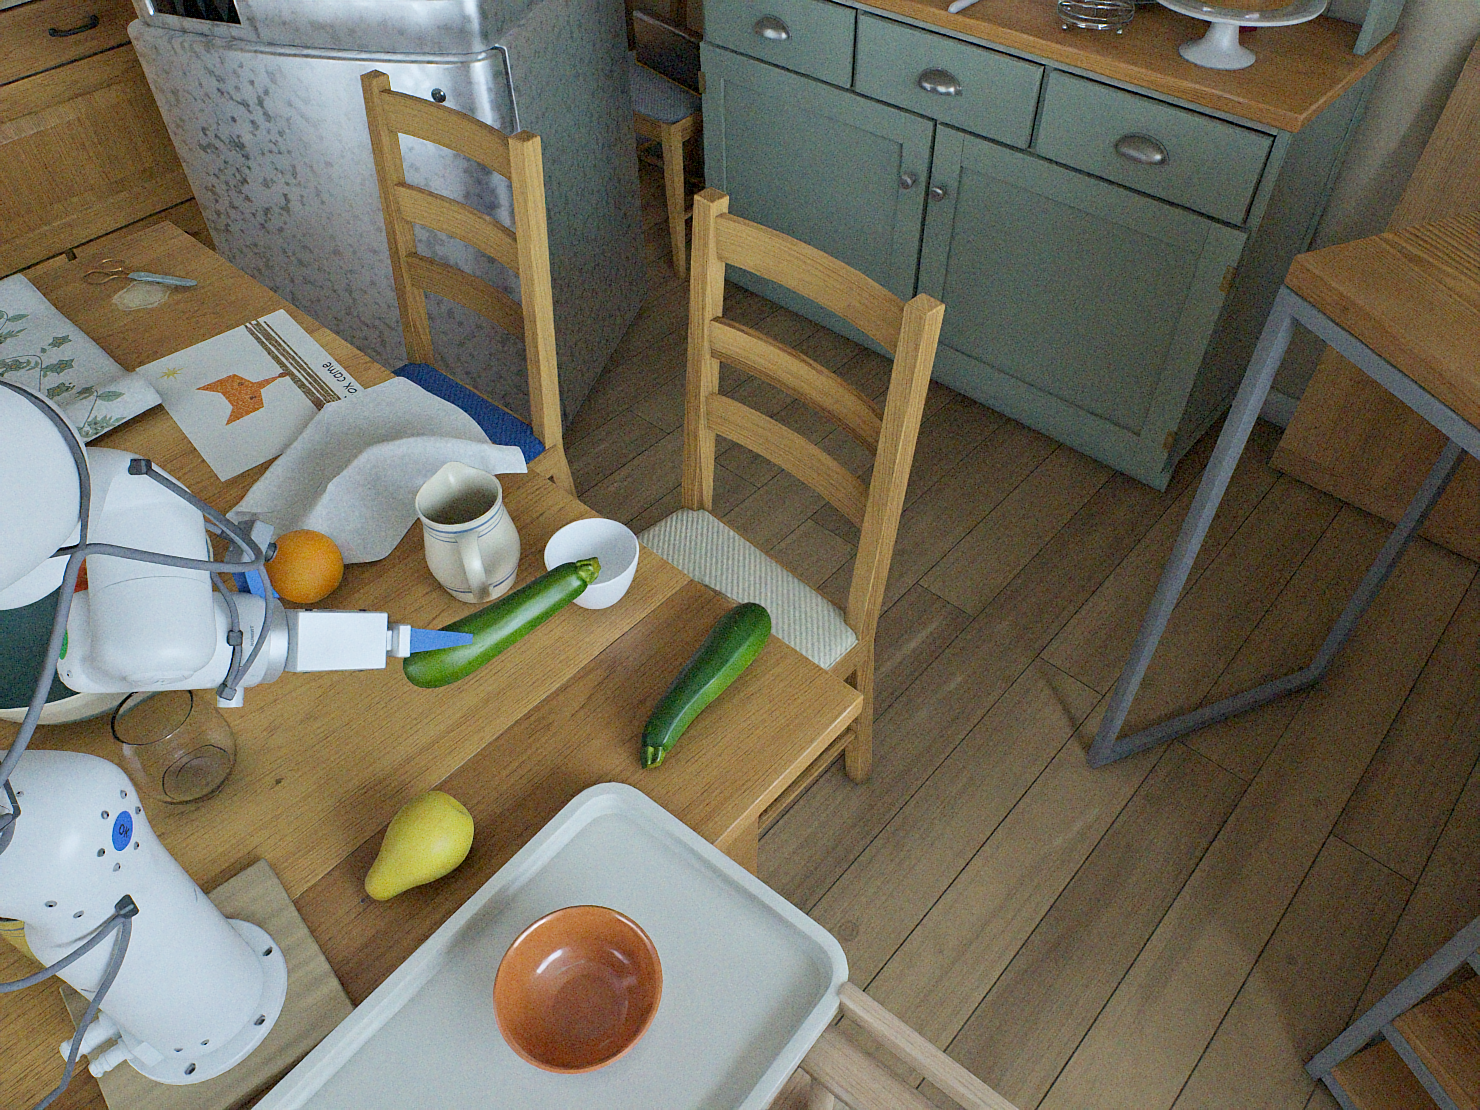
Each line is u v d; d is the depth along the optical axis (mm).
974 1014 1536
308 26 1776
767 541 2201
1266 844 1712
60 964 607
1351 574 2111
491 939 841
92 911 610
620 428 2458
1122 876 1679
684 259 2855
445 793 894
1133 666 1608
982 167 2061
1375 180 2017
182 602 692
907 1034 765
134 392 1302
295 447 1263
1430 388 997
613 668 1042
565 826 894
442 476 1068
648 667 1042
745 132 2451
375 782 957
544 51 1935
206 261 1578
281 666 822
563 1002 798
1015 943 1608
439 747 982
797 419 2470
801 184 2423
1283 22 1604
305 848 913
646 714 1004
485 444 1189
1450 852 1695
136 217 2642
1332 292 1073
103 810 600
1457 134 1833
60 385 1352
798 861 1707
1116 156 1862
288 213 2046
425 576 1130
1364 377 2114
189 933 704
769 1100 750
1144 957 1589
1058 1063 1487
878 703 1917
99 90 2445
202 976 727
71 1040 759
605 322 2504
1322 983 1555
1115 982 1564
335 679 1038
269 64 1814
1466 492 2078
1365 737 1848
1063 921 1630
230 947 761
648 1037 787
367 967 840
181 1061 771
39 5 2269
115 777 621
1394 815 1742
